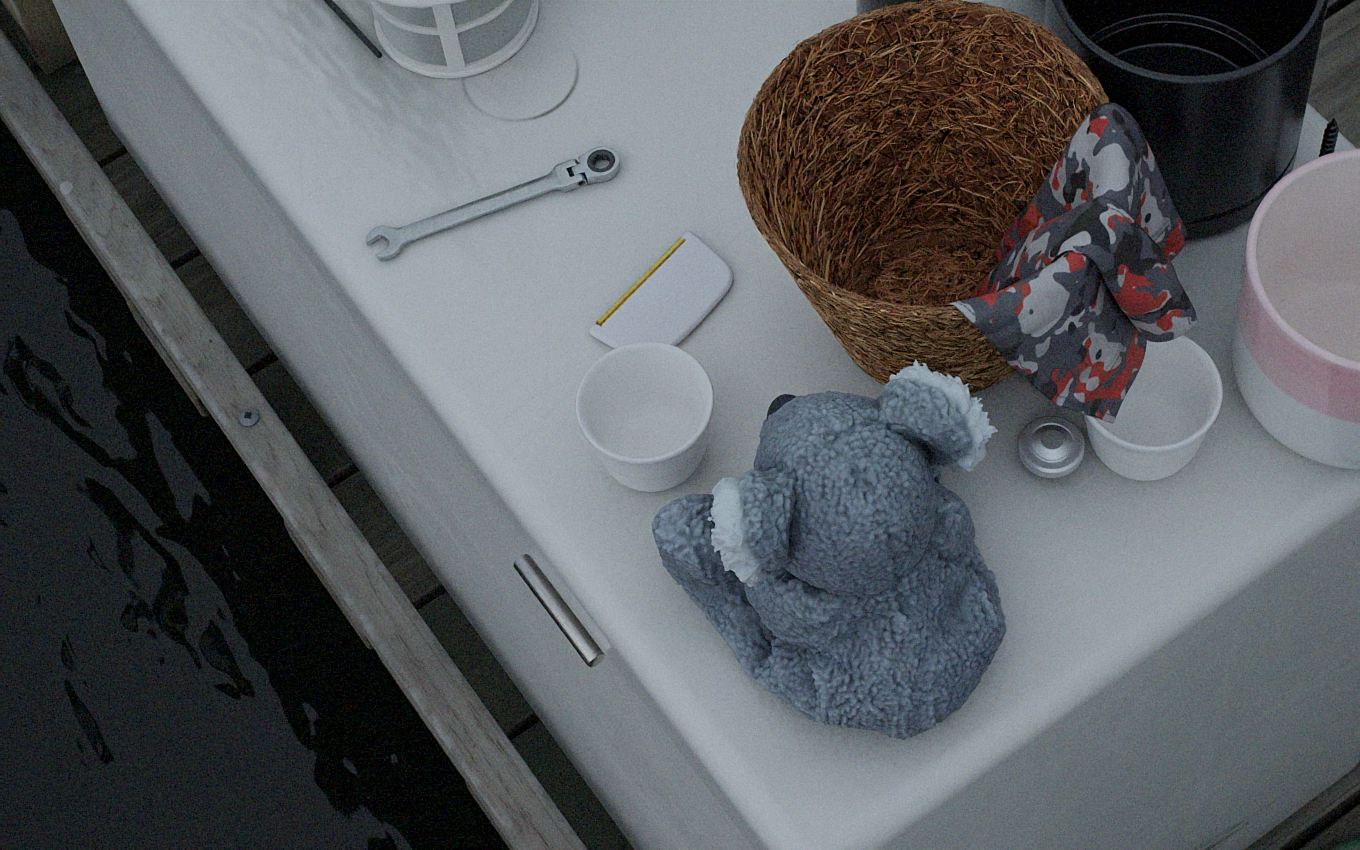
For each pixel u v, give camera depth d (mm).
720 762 1340
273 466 2063
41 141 2255
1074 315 1303
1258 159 1420
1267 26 1483
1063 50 1357
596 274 1500
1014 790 1443
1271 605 1486
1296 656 1599
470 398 1463
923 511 1233
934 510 1251
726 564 1223
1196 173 1412
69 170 2236
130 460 3398
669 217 1516
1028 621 1361
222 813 3127
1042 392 1324
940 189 1470
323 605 3261
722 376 1456
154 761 3170
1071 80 1361
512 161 1547
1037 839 1544
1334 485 1388
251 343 2217
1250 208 1461
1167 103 1360
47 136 2258
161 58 1660
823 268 1443
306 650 3231
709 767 1349
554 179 1529
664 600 1387
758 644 1347
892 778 1323
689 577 1363
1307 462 1395
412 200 1539
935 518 1283
